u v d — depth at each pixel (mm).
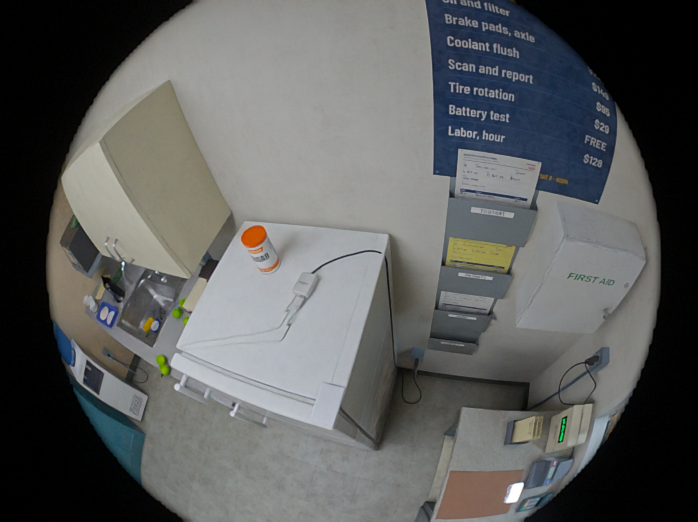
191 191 891
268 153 842
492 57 454
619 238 566
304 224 1069
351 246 951
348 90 626
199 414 2038
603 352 834
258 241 821
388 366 1450
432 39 467
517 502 706
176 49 555
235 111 736
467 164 694
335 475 1690
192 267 950
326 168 839
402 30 471
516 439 846
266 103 699
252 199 1030
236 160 893
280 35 528
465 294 1134
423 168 752
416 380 2045
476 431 972
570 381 1145
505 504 721
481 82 513
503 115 557
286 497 1596
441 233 922
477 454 912
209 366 778
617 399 594
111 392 1658
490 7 343
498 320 1232
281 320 825
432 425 1824
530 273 873
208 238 1014
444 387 1977
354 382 764
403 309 1364
